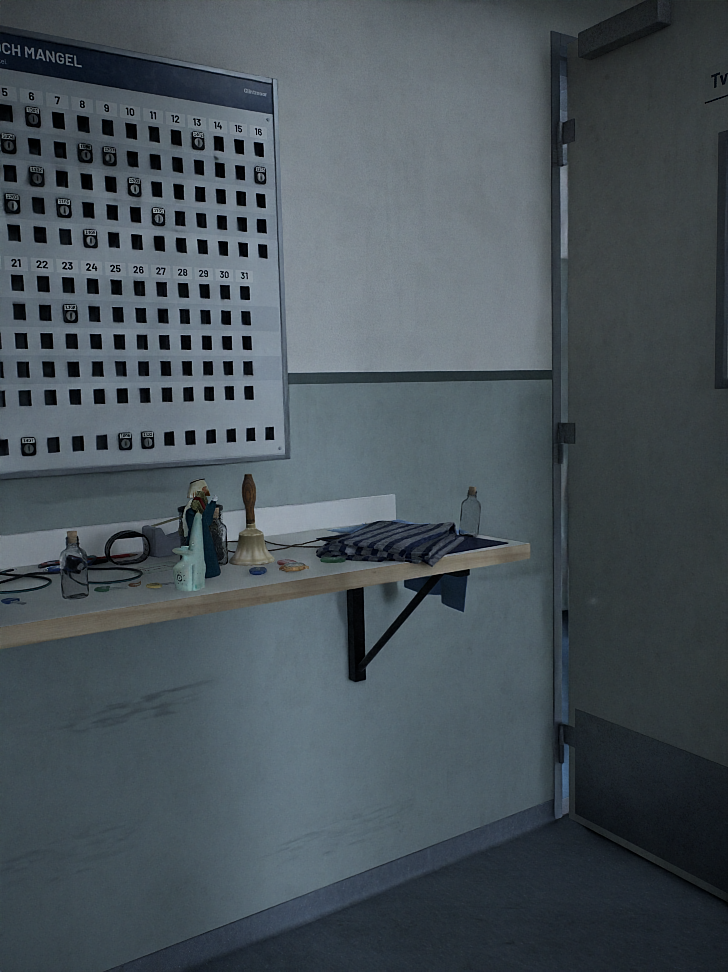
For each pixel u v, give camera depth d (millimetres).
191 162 1724
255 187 1803
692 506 2064
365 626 2090
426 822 2240
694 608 2082
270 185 1821
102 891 1778
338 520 2008
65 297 1610
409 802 2204
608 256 2216
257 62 1834
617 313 2206
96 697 1742
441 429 2173
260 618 1933
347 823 2103
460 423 2206
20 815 1677
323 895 2077
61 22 1614
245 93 1775
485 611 2298
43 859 1708
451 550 1664
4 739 1651
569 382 2362
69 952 1750
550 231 2328
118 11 1670
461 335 2187
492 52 2176
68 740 1718
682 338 2051
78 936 1758
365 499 2045
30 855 1693
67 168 1596
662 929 1984
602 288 2240
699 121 1968
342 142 1960
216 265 1768
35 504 1651
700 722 2093
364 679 2063
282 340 1859
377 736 2134
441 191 2121
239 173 1825
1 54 1521
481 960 1893
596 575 2335
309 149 1915
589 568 2354
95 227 1631
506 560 1703
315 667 2021
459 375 2193
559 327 2367
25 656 1661
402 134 2047
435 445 2167
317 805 2052
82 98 1601
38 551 1645
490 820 2364
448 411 2182
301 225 1918
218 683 1888
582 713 2416
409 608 1865
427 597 2188
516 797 2412
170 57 1731
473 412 2226
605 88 2182
